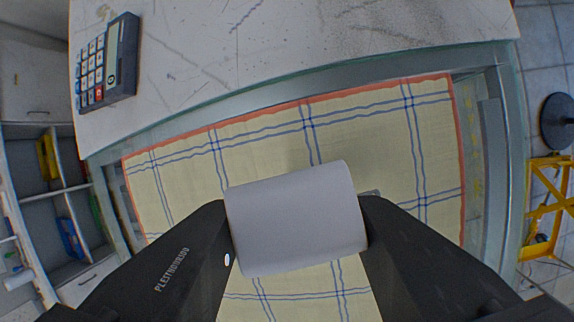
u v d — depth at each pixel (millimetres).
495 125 127
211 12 151
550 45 700
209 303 55
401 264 52
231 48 153
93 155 214
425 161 137
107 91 162
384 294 56
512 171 127
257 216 77
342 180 79
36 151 745
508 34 106
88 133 204
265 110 154
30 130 631
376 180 146
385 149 142
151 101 174
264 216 77
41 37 764
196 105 167
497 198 134
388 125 139
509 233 133
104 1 175
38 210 707
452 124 128
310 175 80
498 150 129
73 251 809
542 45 715
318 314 171
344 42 137
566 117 697
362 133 143
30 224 650
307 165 154
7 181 461
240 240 75
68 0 678
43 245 687
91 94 176
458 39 118
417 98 132
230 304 190
